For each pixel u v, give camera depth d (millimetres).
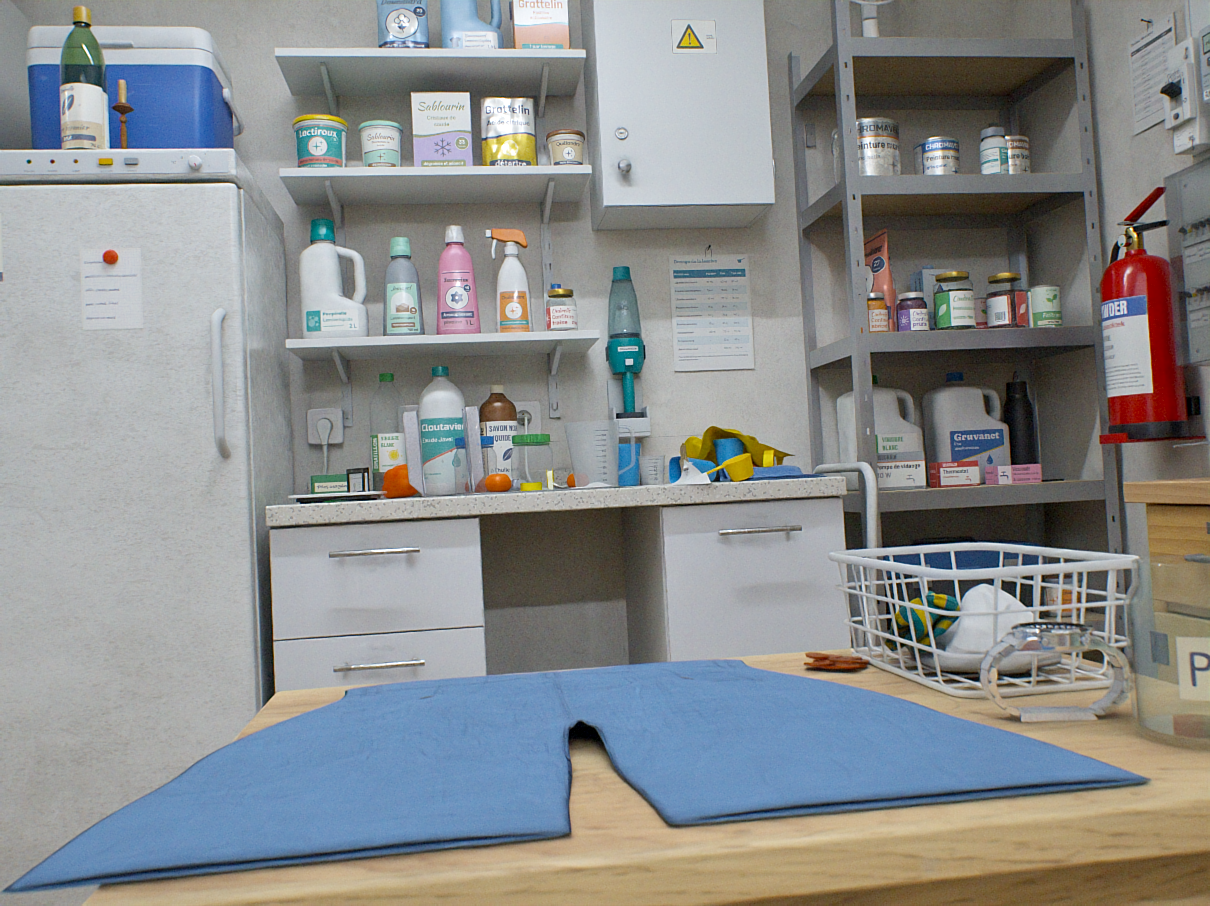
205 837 459
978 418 2577
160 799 527
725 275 2669
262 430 2087
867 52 2377
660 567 2111
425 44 2445
